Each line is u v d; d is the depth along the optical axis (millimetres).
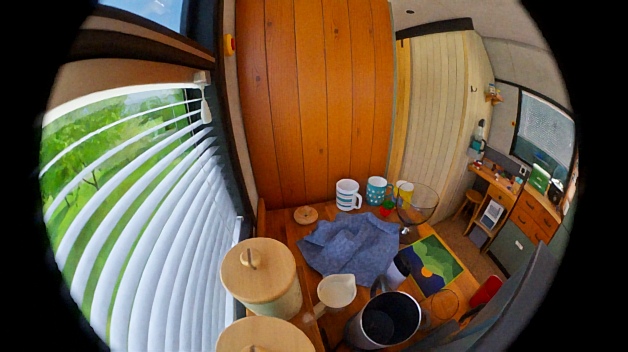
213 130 306
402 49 1361
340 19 386
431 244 405
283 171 590
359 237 427
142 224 84
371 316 234
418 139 1558
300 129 535
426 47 1062
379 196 584
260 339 85
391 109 564
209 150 289
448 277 285
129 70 61
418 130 1532
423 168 1542
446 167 1222
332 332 236
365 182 691
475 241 1070
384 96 536
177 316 77
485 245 989
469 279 248
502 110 843
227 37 263
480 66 726
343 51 442
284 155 564
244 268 156
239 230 361
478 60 697
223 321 147
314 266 390
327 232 460
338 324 253
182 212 159
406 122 1665
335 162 617
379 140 613
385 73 496
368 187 599
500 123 914
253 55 400
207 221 229
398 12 852
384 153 646
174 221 143
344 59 455
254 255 150
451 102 1024
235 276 145
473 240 1101
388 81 512
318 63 449
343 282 297
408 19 931
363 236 433
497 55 550
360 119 560
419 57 1205
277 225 555
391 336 180
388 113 569
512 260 499
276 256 173
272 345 81
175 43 108
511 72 509
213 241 218
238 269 154
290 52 418
